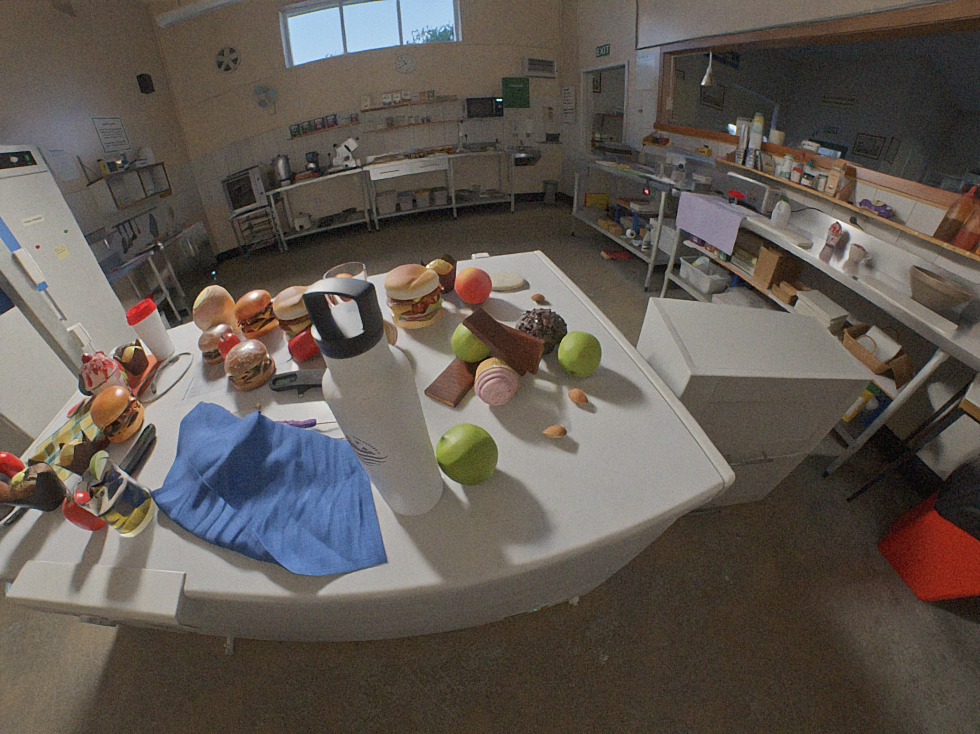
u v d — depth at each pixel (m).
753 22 1.056
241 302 0.583
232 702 0.529
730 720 0.455
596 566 0.489
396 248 3.439
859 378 0.559
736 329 0.765
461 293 0.641
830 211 1.151
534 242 3.351
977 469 0.397
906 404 0.867
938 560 0.439
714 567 0.874
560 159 4.483
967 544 0.365
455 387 0.475
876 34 0.559
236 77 2.569
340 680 0.664
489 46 3.191
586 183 4.203
